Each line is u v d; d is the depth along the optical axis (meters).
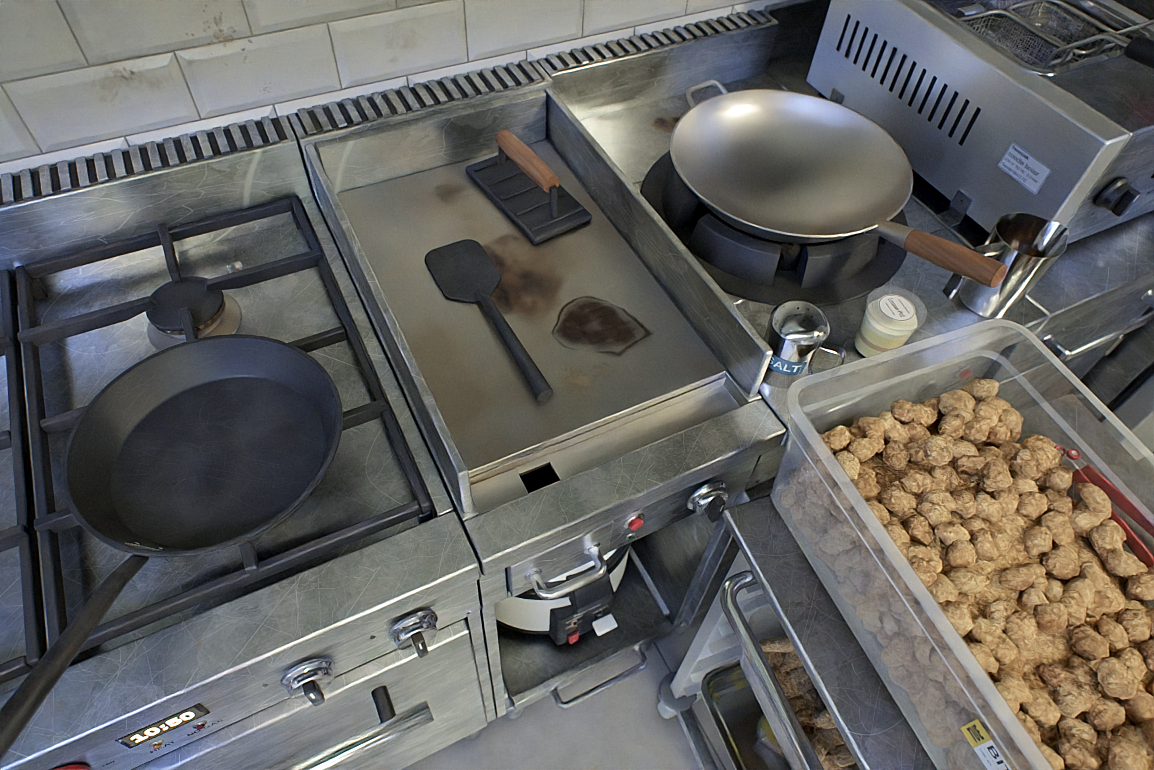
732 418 0.907
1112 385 1.430
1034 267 0.944
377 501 0.861
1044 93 0.978
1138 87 0.998
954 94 1.082
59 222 0.982
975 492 0.806
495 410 0.893
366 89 1.121
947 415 0.850
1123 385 1.411
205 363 0.863
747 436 0.892
